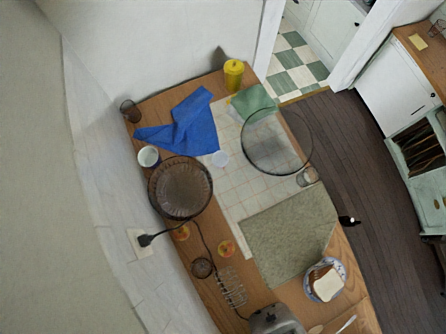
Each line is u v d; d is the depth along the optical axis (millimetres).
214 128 942
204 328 620
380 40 1332
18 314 134
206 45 845
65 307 187
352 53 1546
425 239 1663
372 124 1980
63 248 244
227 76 887
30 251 179
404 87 1381
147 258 515
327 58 1933
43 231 218
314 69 2090
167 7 589
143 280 427
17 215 181
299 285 815
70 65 478
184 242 844
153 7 565
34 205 219
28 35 308
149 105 963
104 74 725
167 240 782
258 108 955
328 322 766
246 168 911
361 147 1921
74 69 503
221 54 939
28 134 250
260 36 893
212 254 837
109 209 438
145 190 810
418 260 1688
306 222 865
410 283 1637
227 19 749
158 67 842
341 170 1868
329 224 854
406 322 1546
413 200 1803
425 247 1716
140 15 571
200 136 933
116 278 338
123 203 535
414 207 1807
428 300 1592
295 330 603
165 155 915
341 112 1992
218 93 982
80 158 396
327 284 759
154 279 486
